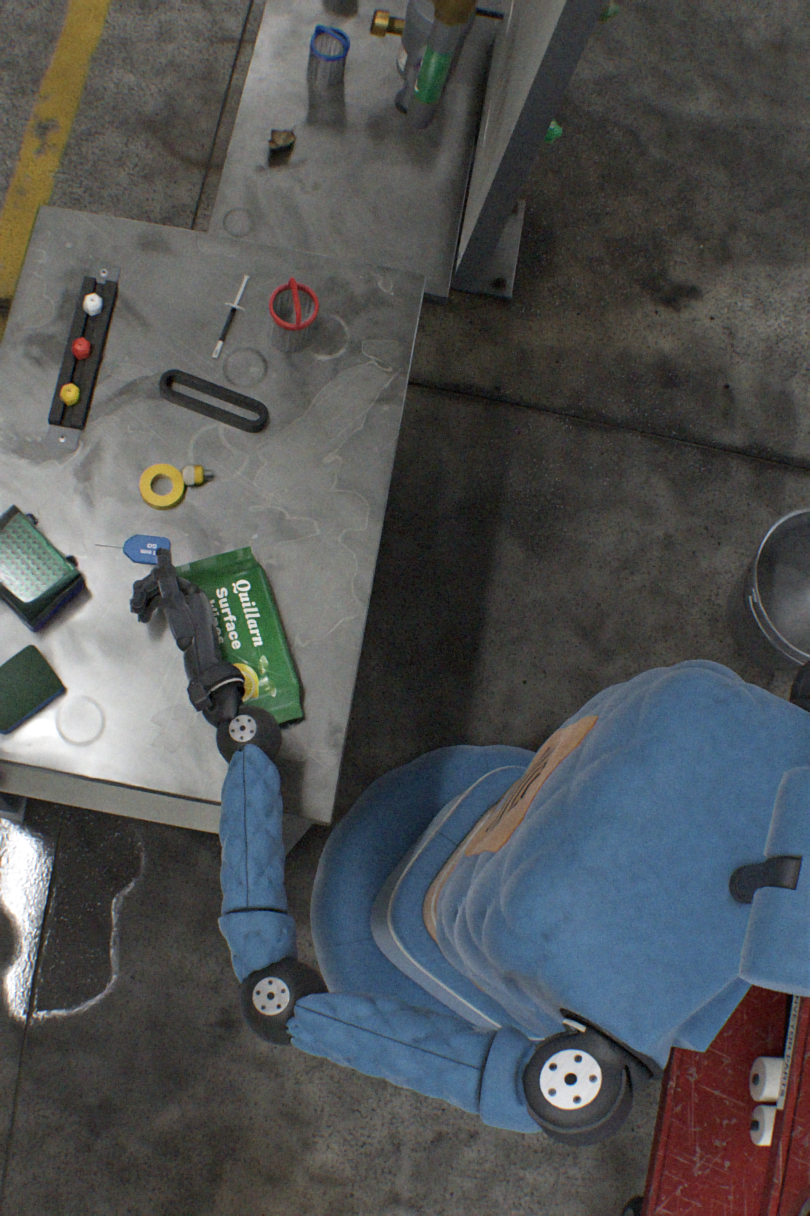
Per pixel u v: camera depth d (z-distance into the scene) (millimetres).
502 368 3026
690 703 1593
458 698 2879
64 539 1946
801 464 3074
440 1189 2687
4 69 3022
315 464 2011
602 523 2988
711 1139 2572
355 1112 2697
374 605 2893
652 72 3225
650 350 3079
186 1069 2672
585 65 3205
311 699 1948
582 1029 1548
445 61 1836
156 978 2699
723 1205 2550
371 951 2583
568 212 3120
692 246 3144
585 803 1576
